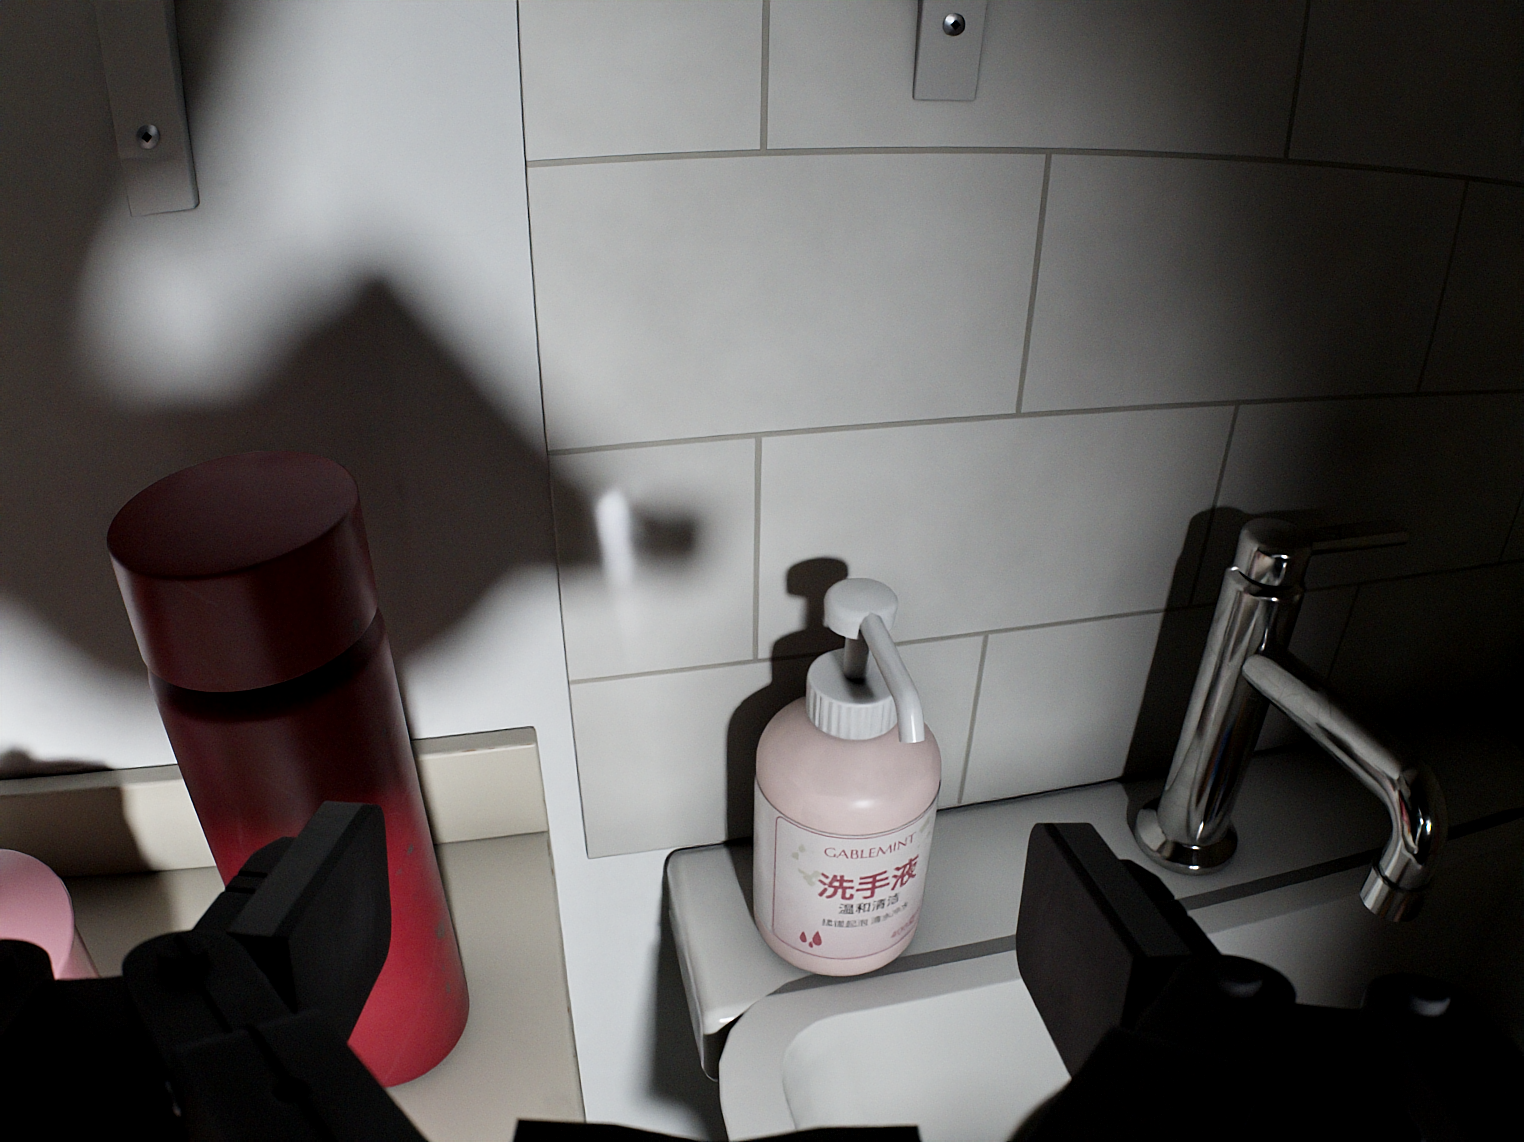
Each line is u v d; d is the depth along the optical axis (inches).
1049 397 16.64
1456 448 19.07
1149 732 21.07
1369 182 15.77
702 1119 25.36
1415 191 16.01
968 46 13.47
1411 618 21.21
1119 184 15.03
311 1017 3.17
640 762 18.68
